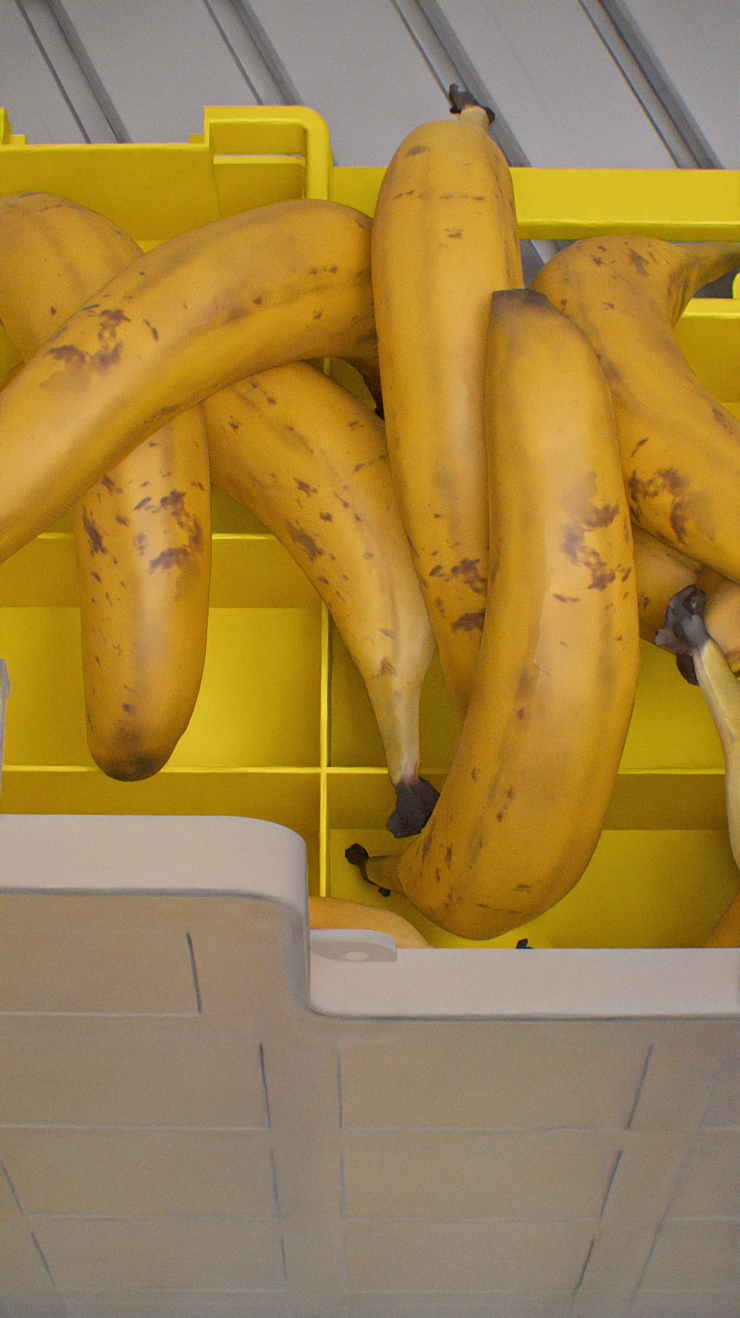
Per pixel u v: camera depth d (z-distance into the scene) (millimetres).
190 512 622
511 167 712
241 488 645
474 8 761
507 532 576
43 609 705
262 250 602
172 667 621
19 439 580
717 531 576
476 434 595
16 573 683
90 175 705
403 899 682
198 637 627
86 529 624
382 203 614
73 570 681
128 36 759
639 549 626
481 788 589
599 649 573
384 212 611
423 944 618
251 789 657
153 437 618
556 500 571
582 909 681
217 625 704
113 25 760
